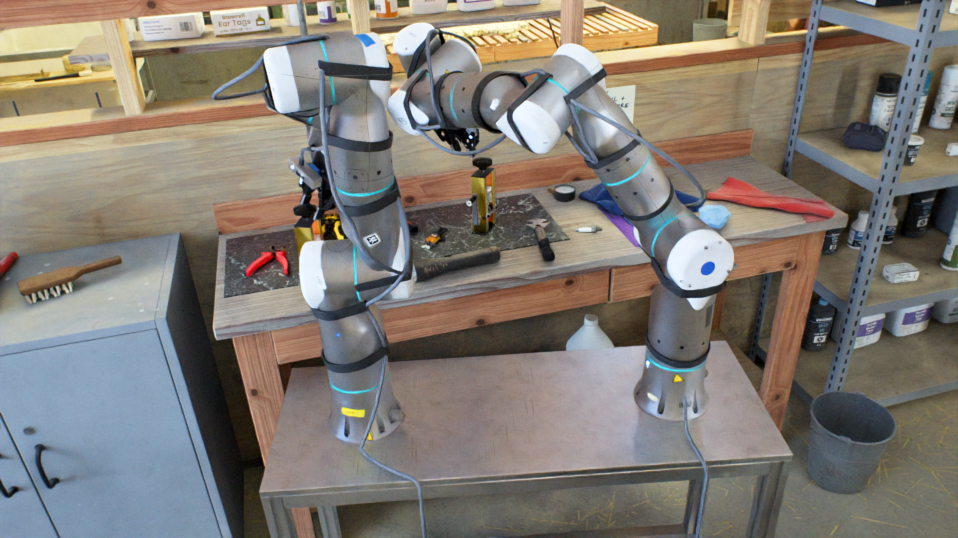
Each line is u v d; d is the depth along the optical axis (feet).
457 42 5.091
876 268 8.237
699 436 4.887
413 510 7.661
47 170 6.176
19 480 5.810
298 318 5.634
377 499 4.704
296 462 4.809
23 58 12.342
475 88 4.316
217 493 6.414
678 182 7.458
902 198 9.044
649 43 14.632
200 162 6.494
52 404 5.575
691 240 4.393
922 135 7.922
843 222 6.722
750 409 5.098
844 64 7.872
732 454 4.736
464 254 6.028
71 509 6.075
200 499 6.394
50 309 5.649
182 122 6.267
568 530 7.371
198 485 6.316
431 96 4.631
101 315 5.550
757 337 9.343
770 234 6.547
